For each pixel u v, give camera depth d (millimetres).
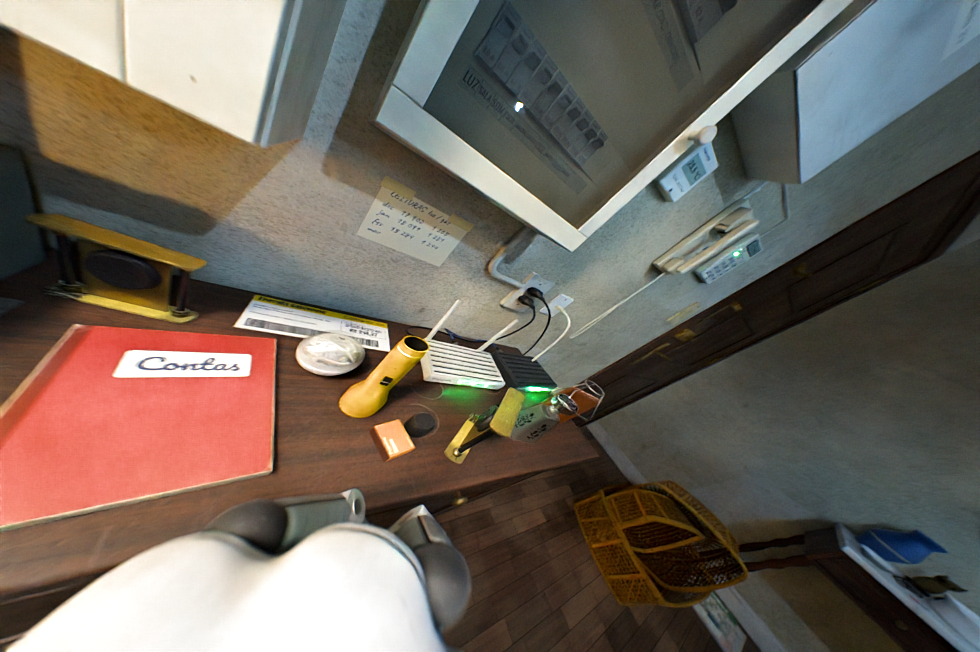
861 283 1241
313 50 188
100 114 248
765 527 1382
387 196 372
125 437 200
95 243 244
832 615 1173
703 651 1119
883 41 308
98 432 195
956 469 1073
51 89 230
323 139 305
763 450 1467
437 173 367
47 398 196
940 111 526
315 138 303
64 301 265
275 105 155
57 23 108
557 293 660
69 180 276
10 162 216
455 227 439
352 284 474
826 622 1178
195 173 299
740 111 398
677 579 1295
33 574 145
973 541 1010
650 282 681
